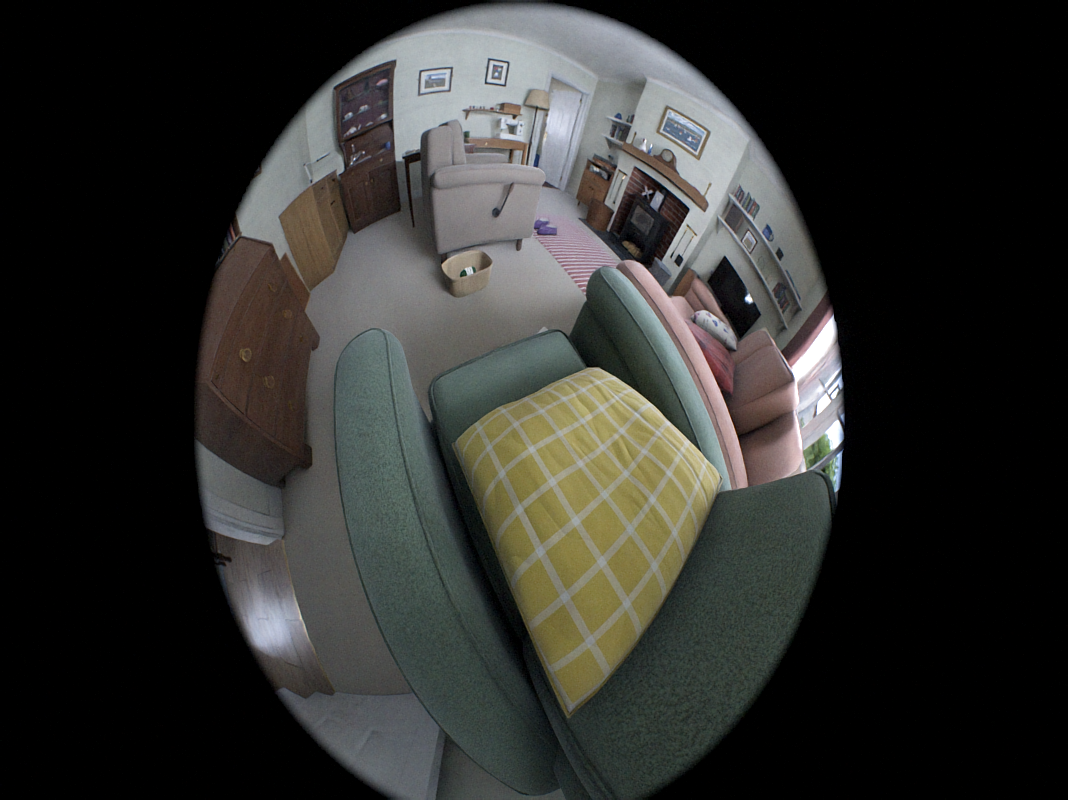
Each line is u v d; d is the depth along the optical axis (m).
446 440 0.392
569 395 0.308
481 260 1.169
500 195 0.941
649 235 1.616
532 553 0.172
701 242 1.134
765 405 0.219
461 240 1.087
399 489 0.173
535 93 0.920
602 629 0.117
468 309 1.089
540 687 0.144
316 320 0.886
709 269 1.283
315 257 0.813
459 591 0.166
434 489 0.220
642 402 0.290
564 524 0.181
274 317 0.327
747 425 0.296
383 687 0.327
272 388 0.344
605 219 1.932
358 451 0.165
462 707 0.094
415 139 1.093
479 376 0.435
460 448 0.319
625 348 0.398
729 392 0.360
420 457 0.217
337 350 0.846
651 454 0.218
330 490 0.605
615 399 0.299
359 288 1.045
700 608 0.095
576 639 0.118
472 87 0.748
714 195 0.605
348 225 1.399
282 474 0.442
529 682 0.218
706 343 0.458
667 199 1.333
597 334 0.484
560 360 0.490
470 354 0.980
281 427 0.395
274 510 0.370
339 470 0.162
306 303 0.902
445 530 0.200
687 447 0.221
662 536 0.152
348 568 0.516
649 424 0.253
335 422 0.183
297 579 0.356
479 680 0.117
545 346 0.502
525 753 0.067
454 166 0.678
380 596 0.125
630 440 0.245
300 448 0.525
